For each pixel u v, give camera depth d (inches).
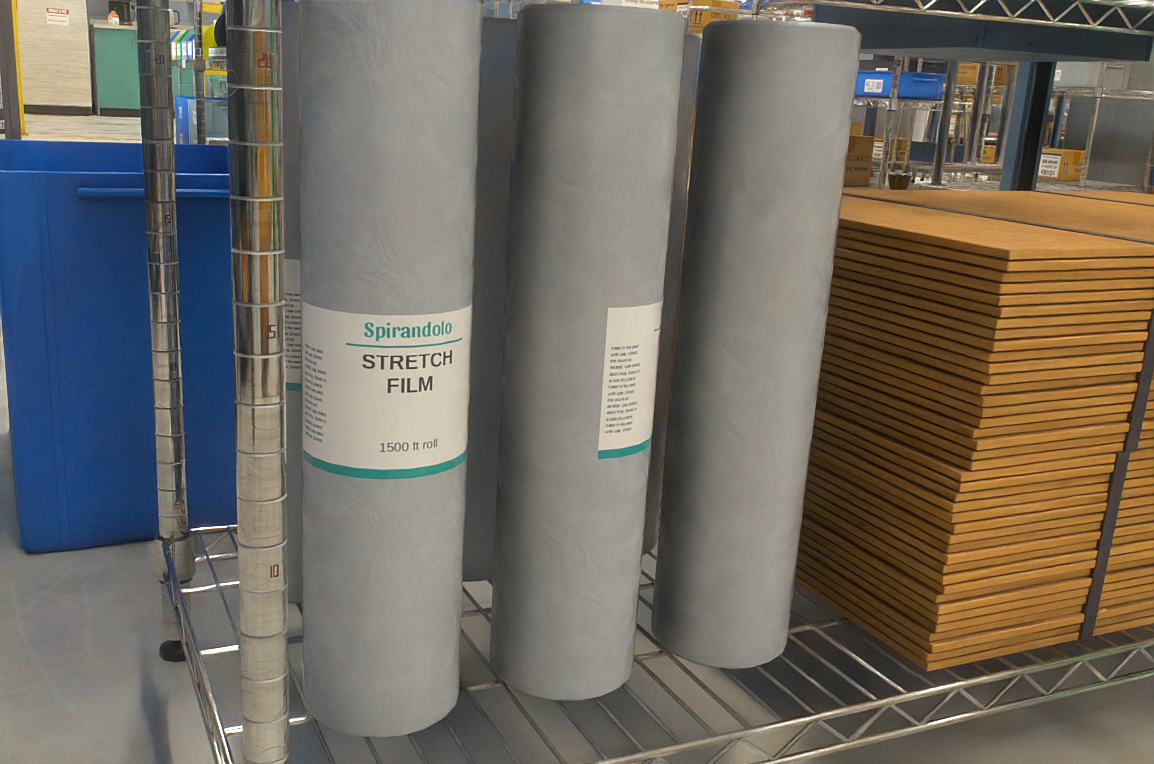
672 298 37.55
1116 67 210.19
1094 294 31.33
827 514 36.46
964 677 42.06
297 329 32.41
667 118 26.76
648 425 29.15
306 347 26.19
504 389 29.17
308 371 26.24
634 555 29.94
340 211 24.53
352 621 27.05
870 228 34.18
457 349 26.24
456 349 26.20
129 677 39.05
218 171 66.00
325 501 26.58
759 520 30.99
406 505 26.34
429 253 24.96
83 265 45.97
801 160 28.36
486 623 44.34
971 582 32.37
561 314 27.27
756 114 28.16
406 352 25.33
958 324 31.25
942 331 31.78
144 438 48.89
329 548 26.81
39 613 43.23
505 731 36.99
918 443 32.87
